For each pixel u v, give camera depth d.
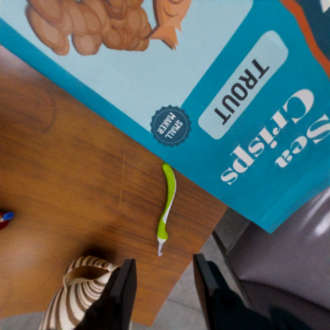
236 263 0.774
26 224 0.263
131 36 0.125
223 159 0.169
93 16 0.122
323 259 0.642
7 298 0.294
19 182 0.243
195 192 0.272
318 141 0.192
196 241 0.301
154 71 0.134
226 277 1.319
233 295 0.075
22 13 0.122
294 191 0.226
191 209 0.281
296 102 0.160
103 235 0.281
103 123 0.230
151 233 0.287
